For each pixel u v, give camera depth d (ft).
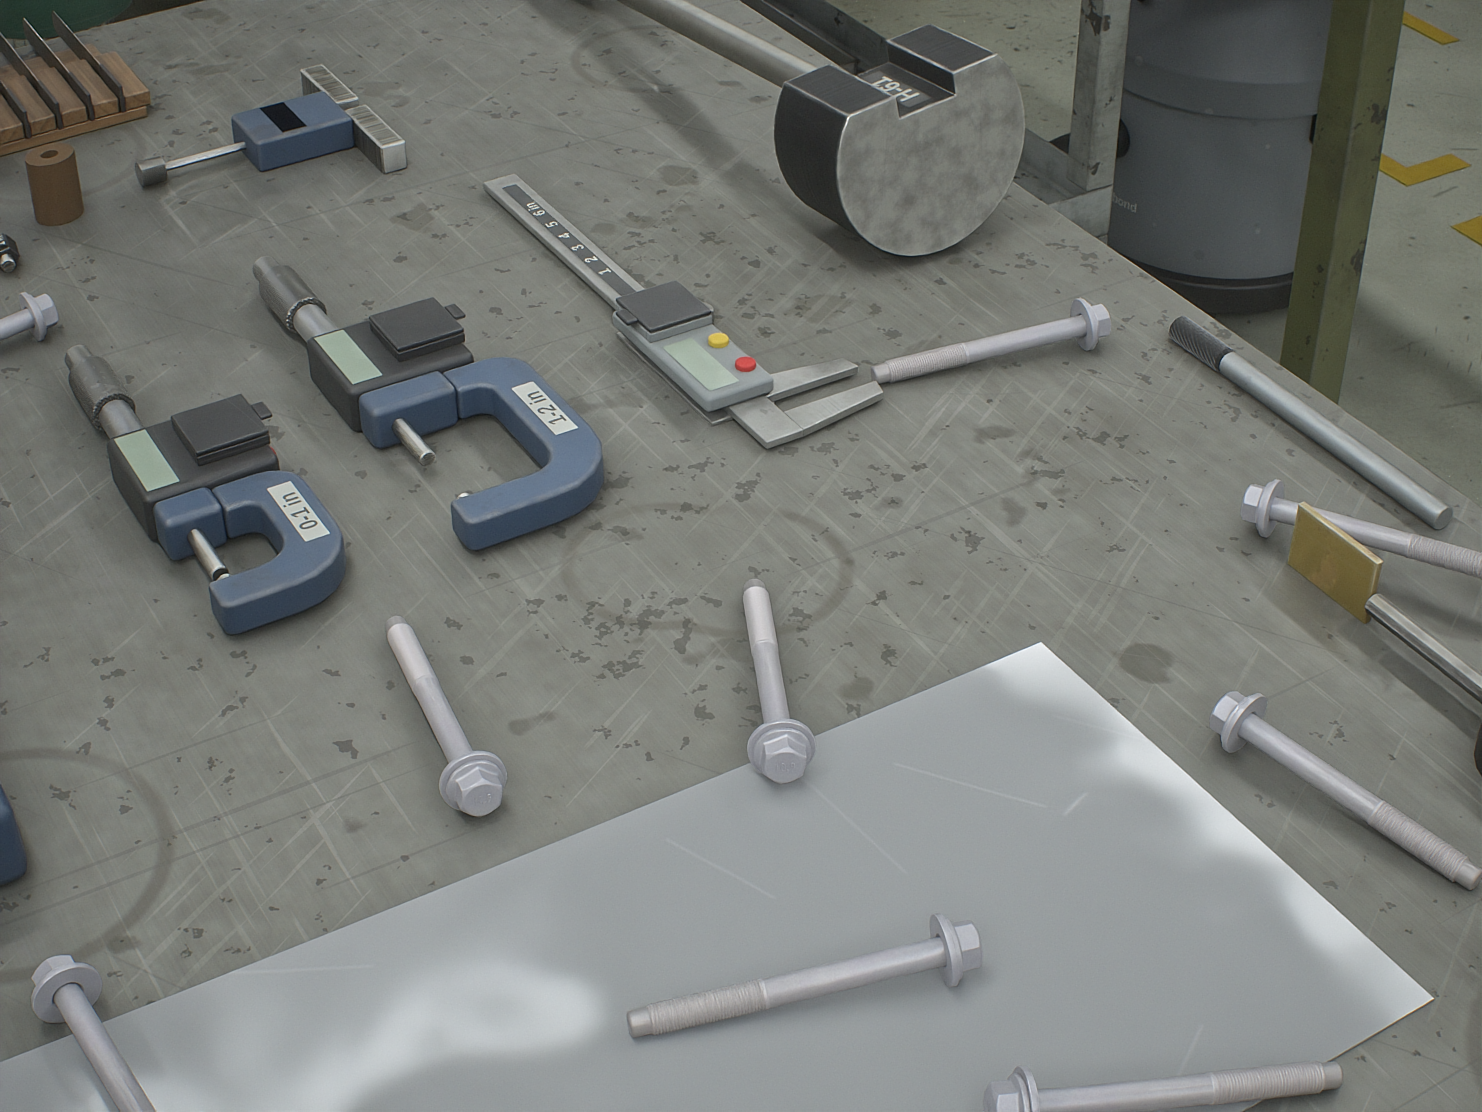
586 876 2.148
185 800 2.230
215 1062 1.954
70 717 2.329
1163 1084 1.893
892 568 2.543
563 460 2.614
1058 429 2.770
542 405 2.705
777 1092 1.936
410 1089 1.934
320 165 3.333
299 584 2.433
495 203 3.233
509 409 2.711
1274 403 2.784
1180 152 8.113
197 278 3.064
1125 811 2.221
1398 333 8.629
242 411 2.640
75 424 2.774
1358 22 5.304
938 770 2.270
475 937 2.082
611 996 2.025
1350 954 2.062
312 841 2.186
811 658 2.416
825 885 2.140
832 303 3.009
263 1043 1.973
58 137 3.408
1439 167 9.776
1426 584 2.522
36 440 2.745
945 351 2.853
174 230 3.175
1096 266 3.095
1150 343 2.934
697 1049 1.975
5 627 2.448
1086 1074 1.951
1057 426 2.775
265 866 2.157
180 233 3.167
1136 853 2.173
